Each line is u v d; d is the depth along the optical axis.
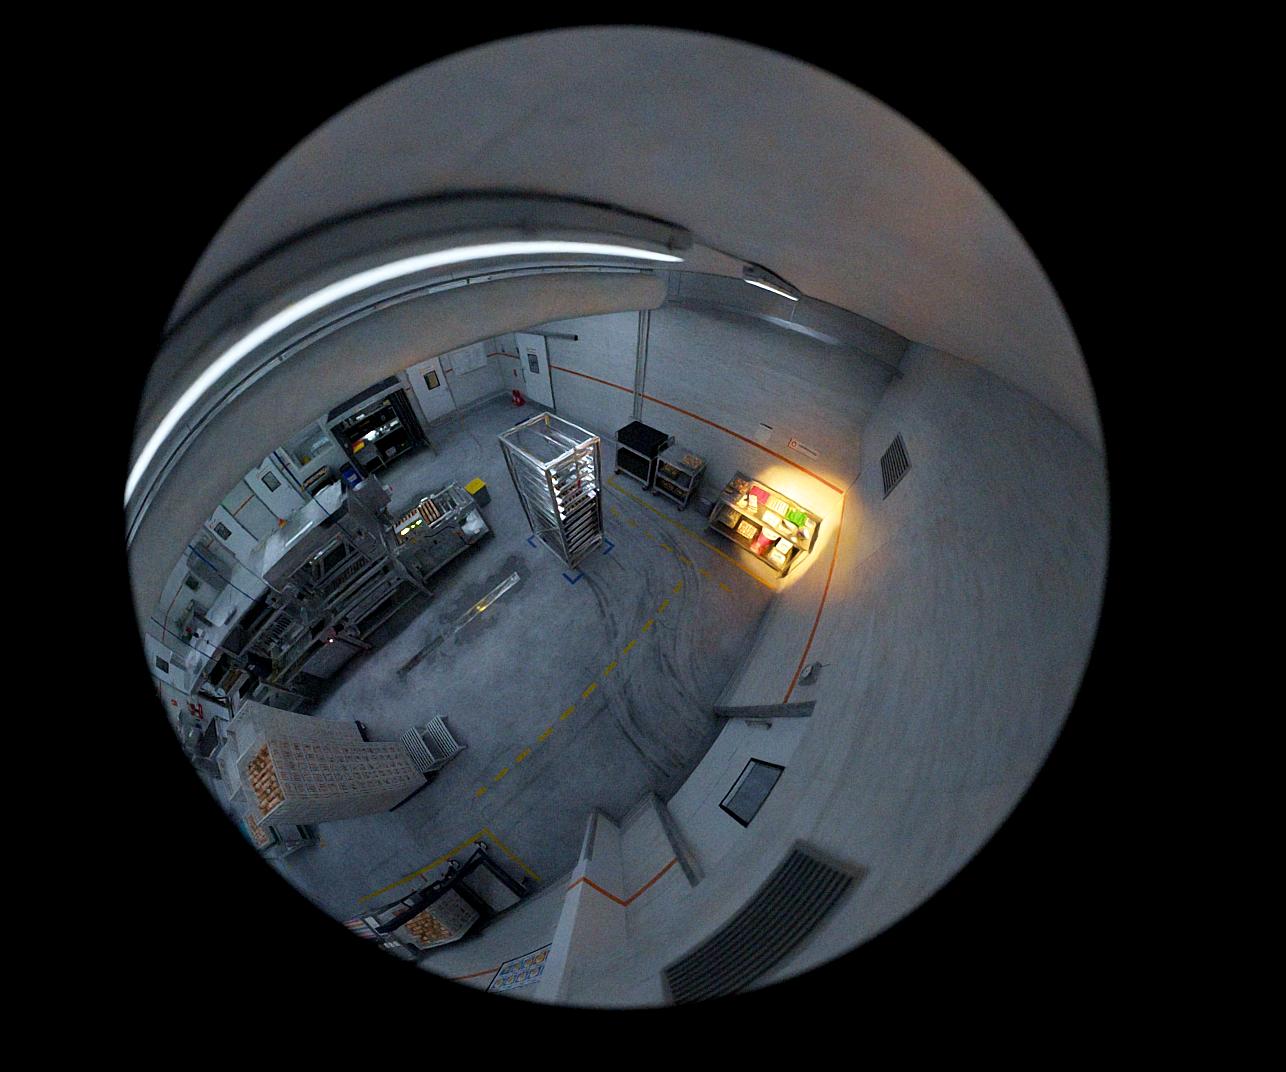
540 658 2.931
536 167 0.148
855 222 0.142
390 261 0.171
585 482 2.871
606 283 1.683
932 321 0.370
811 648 1.596
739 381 3.065
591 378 4.908
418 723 2.194
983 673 0.181
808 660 1.521
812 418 2.663
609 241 0.372
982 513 0.367
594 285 1.618
